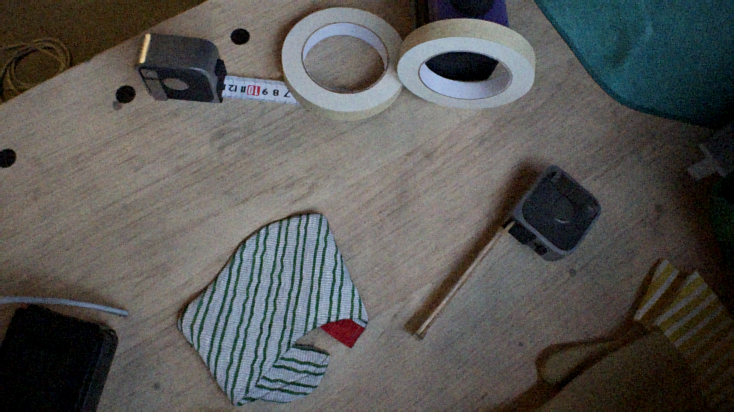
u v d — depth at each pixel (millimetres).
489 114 523
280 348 433
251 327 439
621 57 540
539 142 521
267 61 513
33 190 457
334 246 460
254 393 426
